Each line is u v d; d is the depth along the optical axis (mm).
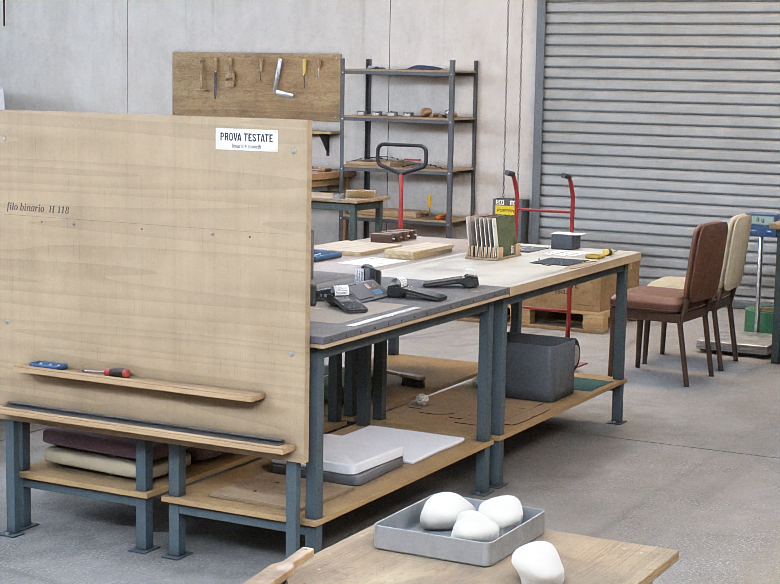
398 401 7436
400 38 13307
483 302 6407
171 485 5724
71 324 5748
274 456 5407
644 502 6600
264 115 13977
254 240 5350
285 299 5319
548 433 7834
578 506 6522
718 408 8491
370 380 6913
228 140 5354
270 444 5345
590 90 12545
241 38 14021
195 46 14251
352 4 13479
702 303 9296
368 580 3076
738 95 12001
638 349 9616
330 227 13814
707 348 9381
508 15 12751
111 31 14656
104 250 5644
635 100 12372
